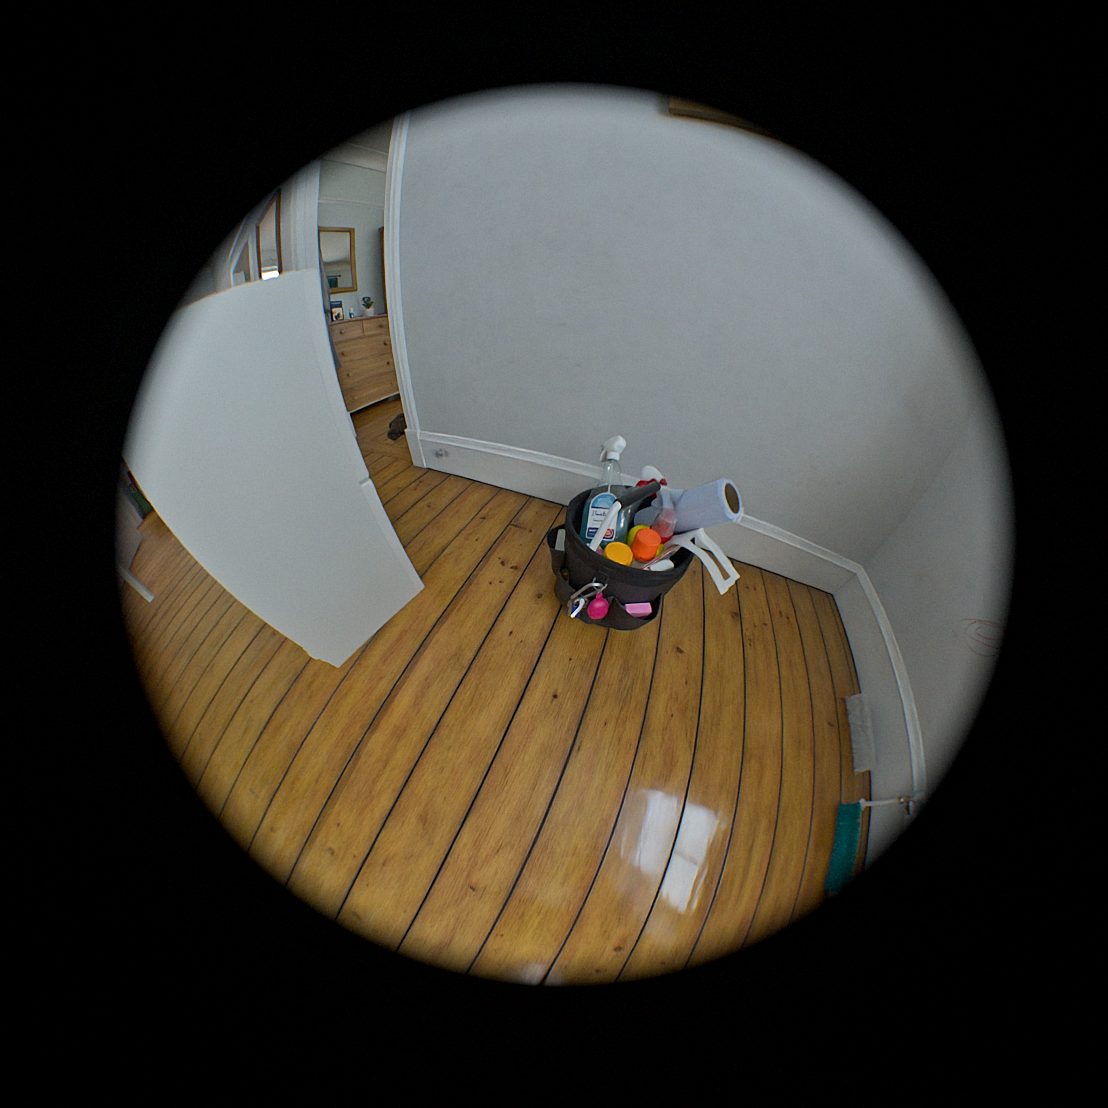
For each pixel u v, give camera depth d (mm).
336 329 1113
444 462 1051
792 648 582
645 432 706
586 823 295
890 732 226
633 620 493
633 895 166
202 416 91
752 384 492
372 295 1453
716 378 525
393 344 712
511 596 675
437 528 833
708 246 302
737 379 502
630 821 296
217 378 91
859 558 612
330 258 821
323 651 390
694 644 605
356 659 468
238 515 183
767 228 203
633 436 729
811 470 549
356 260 1050
